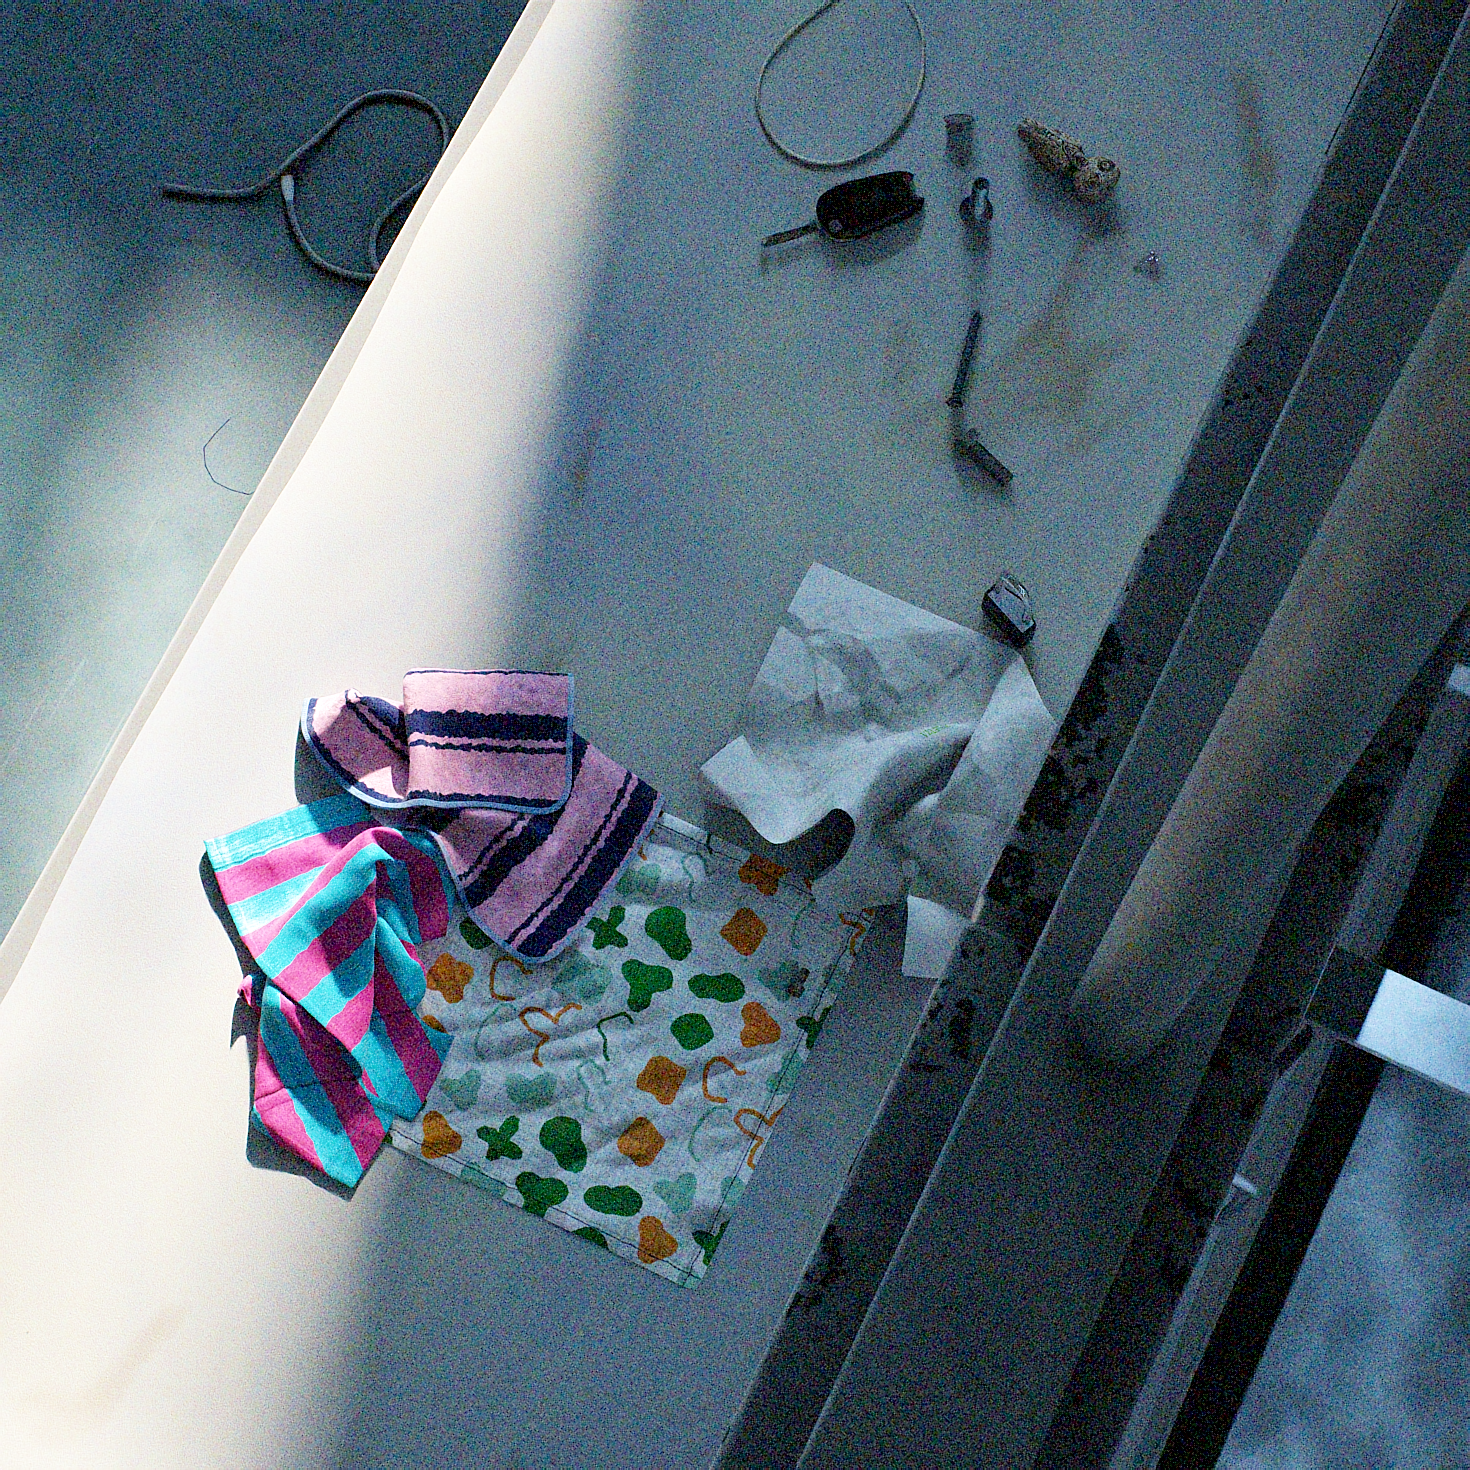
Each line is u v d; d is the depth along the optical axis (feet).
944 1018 2.629
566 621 6.868
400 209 10.211
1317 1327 7.381
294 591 6.849
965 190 7.179
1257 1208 6.518
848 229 7.101
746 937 6.665
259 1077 6.530
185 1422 6.366
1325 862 2.671
